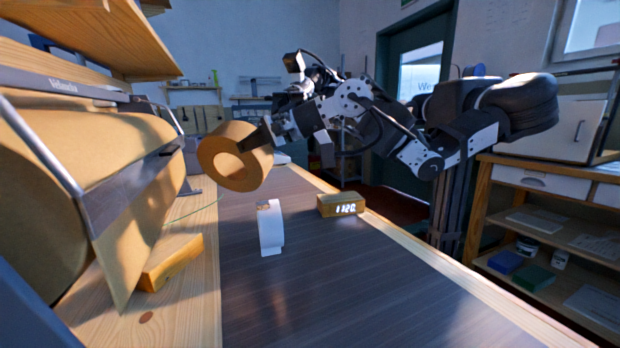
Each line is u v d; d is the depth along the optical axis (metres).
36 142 0.152
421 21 2.416
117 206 0.223
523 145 1.175
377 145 0.376
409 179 2.924
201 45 2.909
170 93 2.904
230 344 0.271
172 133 0.648
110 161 0.259
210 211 0.651
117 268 0.227
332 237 0.491
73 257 0.189
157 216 0.378
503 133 0.424
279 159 1.163
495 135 0.424
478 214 1.411
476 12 1.793
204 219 0.603
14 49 0.433
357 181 3.677
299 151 3.185
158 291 0.360
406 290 0.340
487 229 1.949
